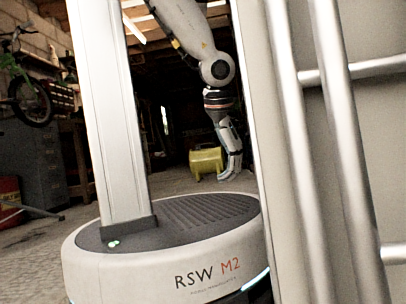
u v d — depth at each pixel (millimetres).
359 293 184
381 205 223
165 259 396
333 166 229
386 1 232
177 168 5792
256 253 462
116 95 538
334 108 188
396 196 222
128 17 3409
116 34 542
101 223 544
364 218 178
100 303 413
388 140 225
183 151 9626
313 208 205
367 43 232
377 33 231
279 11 217
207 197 799
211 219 551
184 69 6168
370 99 229
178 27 426
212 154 2955
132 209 542
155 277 393
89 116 517
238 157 527
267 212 232
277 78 222
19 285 942
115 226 523
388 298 175
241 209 597
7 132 2183
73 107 3240
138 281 394
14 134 2178
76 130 2514
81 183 2527
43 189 2190
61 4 3078
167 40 4574
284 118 219
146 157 5082
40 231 1717
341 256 224
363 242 178
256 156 236
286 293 228
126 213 537
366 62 210
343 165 185
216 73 455
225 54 456
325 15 190
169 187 2934
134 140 548
